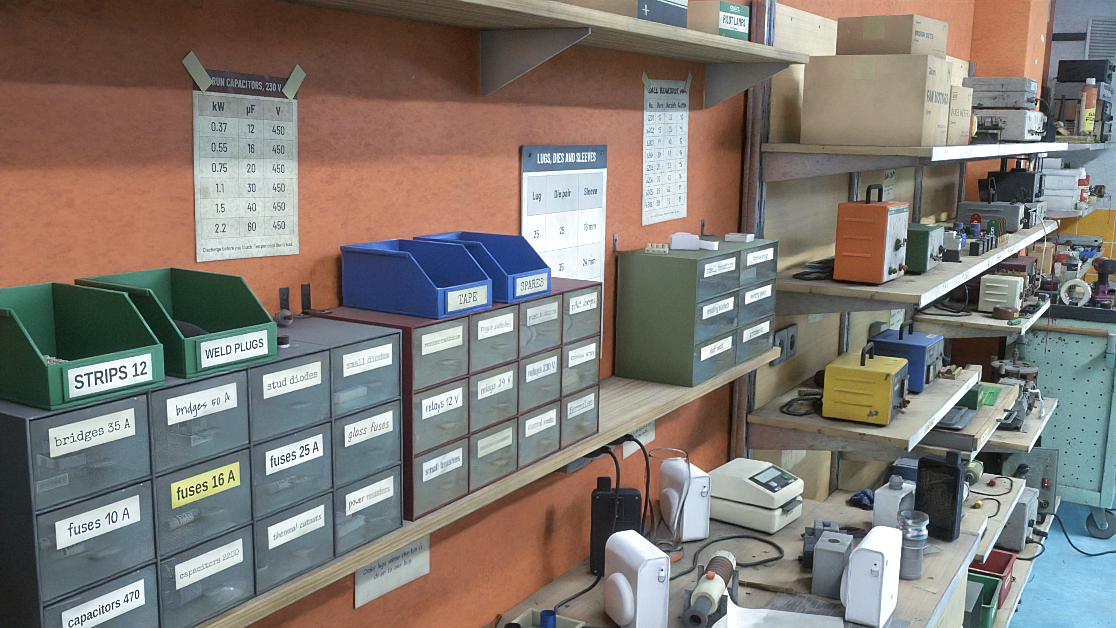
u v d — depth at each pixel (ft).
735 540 6.751
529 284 4.584
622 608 5.378
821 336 9.865
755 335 7.068
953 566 6.411
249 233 3.933
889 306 7.589
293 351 3.479
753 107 7.818
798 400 8.653
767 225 8.316
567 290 4.884
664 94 6.758
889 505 6.831
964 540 6.823
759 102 7.790
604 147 6.129
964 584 6.895
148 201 3.545
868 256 7.758
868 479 12.005
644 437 7.055
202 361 3.107
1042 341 14.609
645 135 6.593
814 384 9.229
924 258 8.395
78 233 3.337
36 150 3.188
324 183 4.244
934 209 13.420
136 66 3.450
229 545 3.278
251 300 3.374
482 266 4.510
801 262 9.131
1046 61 21.314
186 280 3.527
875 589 5.519
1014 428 12.947
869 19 7.636
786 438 8.129
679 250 6.542
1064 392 14.564
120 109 3.417
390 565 4.872
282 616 4.307
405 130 4.634
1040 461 13.430
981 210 12.205
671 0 5.417
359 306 4.286
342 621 4.630
